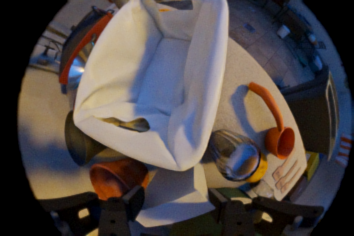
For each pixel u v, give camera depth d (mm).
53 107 157
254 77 195
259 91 160
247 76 197
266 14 856
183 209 61
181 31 157
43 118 97
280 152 172
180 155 70
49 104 137
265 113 197
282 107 191
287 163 191
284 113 191
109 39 83
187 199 60
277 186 195
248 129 202
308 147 387
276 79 964
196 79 77
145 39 151
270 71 967
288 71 929
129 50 120
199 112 74
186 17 119
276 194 198
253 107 199
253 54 977
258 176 167
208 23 92
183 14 113
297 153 189
